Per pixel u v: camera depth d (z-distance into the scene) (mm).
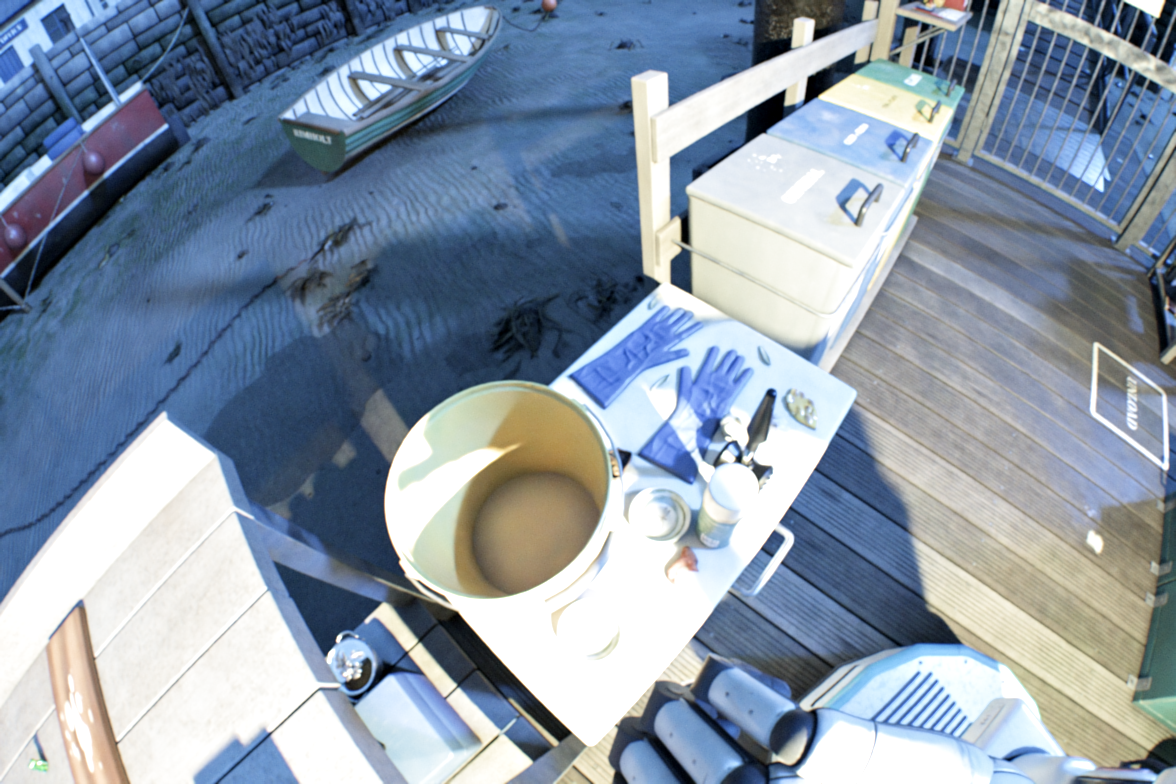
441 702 721
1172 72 980
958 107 2809
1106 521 961
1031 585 923
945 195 2033
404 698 638
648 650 577
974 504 1105
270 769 250
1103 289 1547
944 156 2296
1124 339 1360
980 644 870
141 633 314
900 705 654
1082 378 1287
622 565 656
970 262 1712
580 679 559
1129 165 2374
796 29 1053
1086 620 812
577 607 607
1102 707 647
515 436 651
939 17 1336
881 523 1125
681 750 147
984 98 1907
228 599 347
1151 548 857
